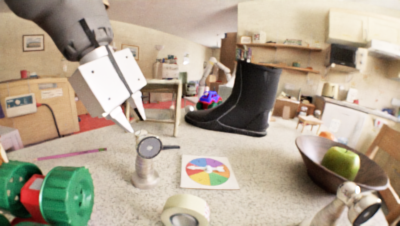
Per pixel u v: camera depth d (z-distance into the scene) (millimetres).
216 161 292
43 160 244
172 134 427
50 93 1068
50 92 1065
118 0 2022
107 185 213
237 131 441
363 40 776
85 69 174
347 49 927
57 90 1112
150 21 3256
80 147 317
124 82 231
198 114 488
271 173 254
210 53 6659
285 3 1468
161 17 2985
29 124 972
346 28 884
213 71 6938
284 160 297
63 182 86
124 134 408
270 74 352
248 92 395
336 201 94
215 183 228
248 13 1908
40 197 75
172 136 413
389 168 595
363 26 720
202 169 261
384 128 293
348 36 895
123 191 206
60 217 76
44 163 236
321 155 263
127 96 236
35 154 258
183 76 5341
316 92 1552
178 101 400
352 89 1117
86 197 117
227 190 218
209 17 2813
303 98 1614
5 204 65
